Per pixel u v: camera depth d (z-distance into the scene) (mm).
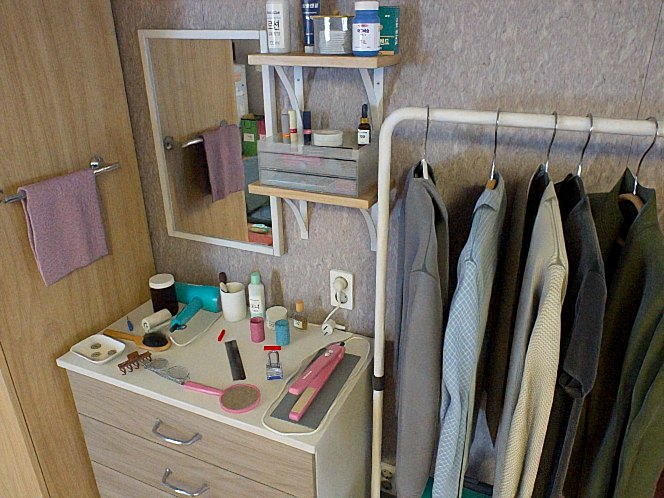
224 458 1313
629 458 837
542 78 1111
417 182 978
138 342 1495
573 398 898
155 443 1418
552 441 949
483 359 1275
